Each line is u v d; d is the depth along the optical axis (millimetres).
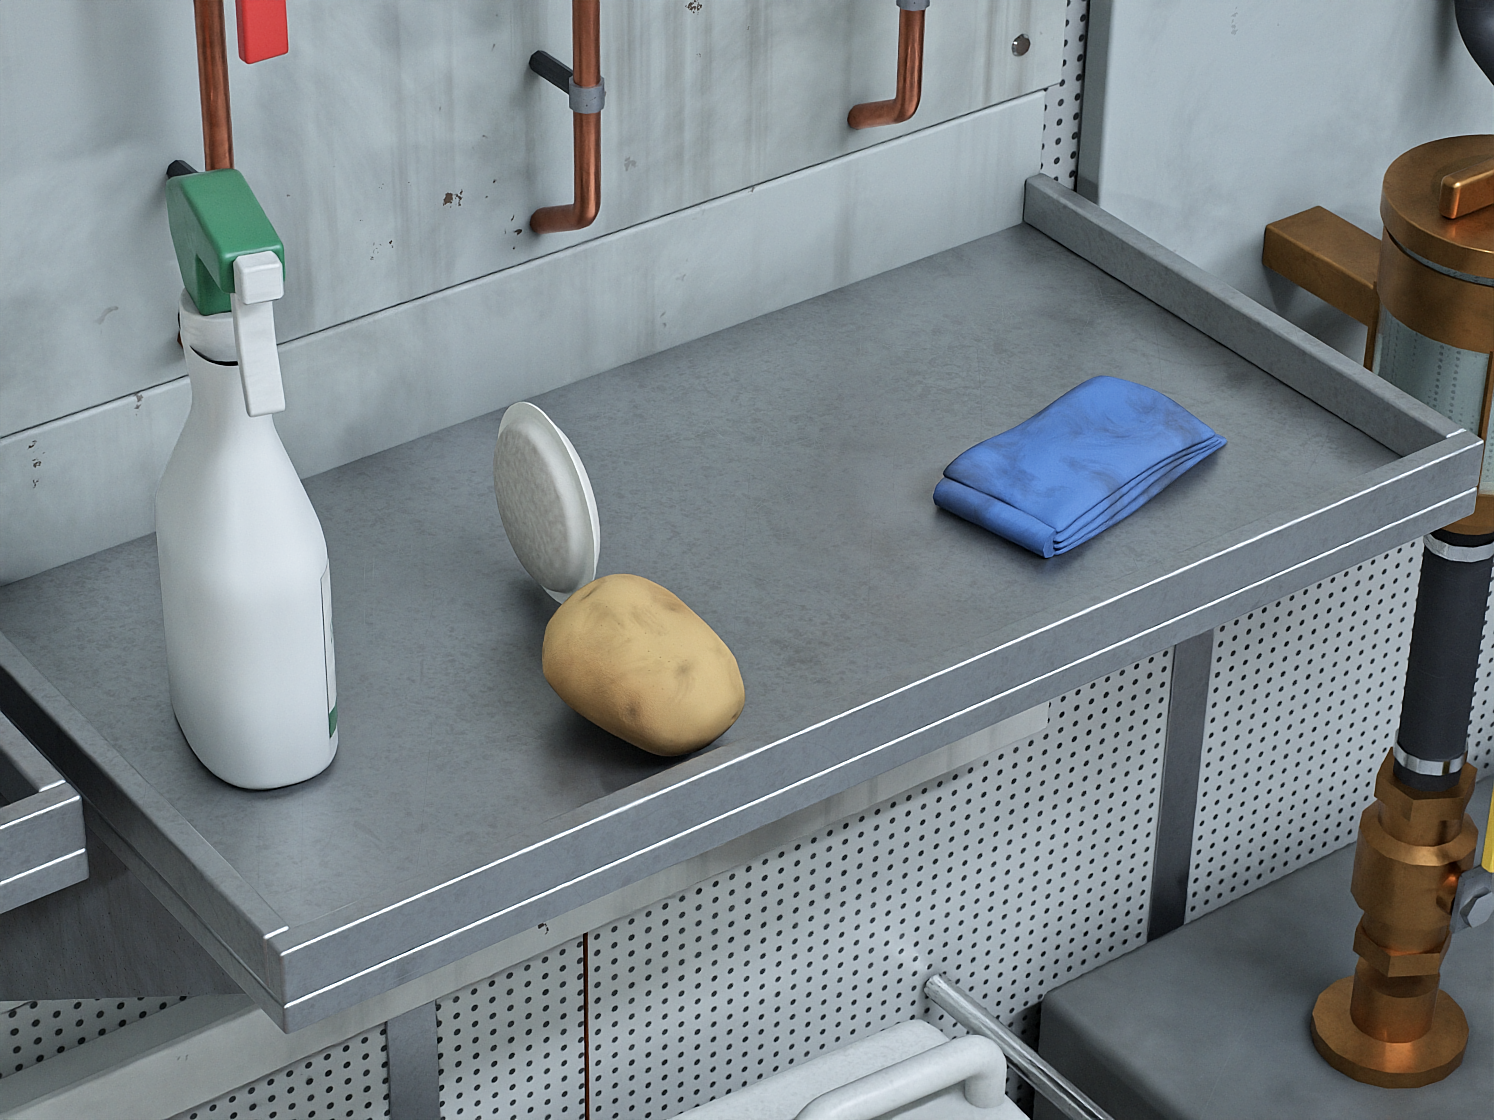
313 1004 1405
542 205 1706
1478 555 1986
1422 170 1906
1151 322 1822
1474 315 1863
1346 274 1979
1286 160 2006
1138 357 1795
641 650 1506
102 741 1488
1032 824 2182
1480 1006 2221
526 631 1599
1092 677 1598
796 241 1814
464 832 1485
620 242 1745
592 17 1614
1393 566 2280
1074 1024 2208
